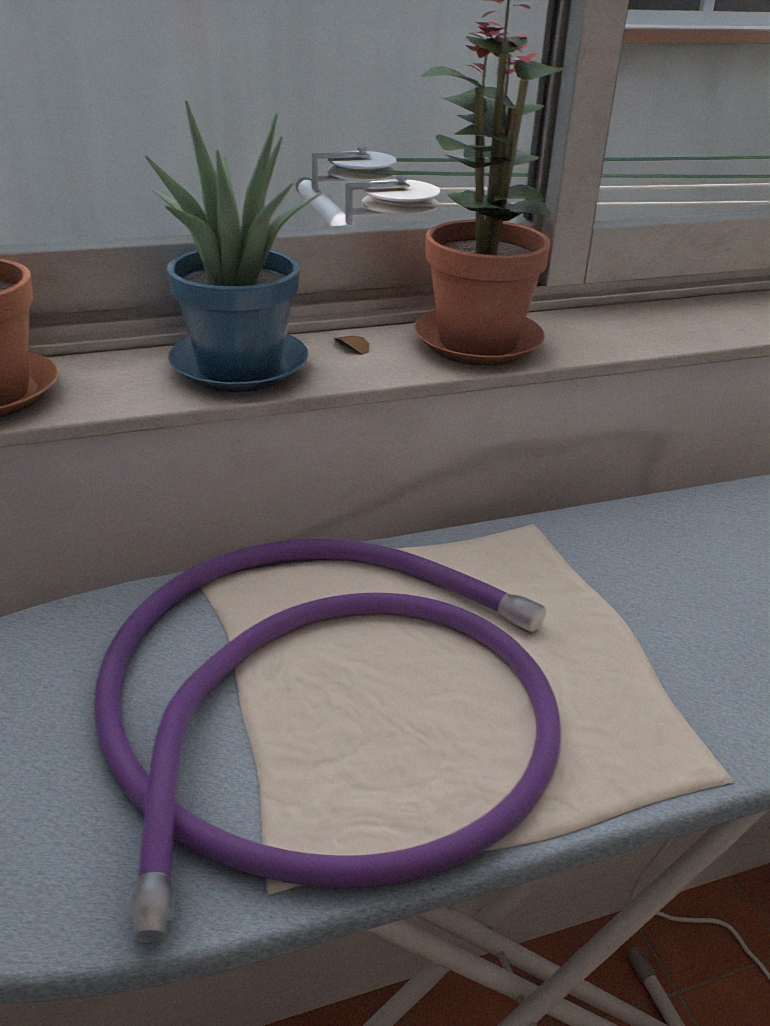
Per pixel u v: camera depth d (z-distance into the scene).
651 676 0.660
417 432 0.843
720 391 0.942
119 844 0.525
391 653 0.670
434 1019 1.330
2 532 0.758
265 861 0.502
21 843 0.523
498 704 0.631
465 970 0.846
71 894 0.498
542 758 0.570
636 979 1.393
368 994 1.356
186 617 0.694
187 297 0.720
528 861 0.529
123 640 0.646
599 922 1.469
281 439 0.799
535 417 0.880
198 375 0.780
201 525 0.819
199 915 0.491
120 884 0.504
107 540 0.795
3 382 0.706
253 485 0.815
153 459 0.768
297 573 0.745
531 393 0.863
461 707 0.627
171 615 0.696
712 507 0.858
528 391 0.860
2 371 0.700
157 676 0.640
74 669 0.643
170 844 0.500
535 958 0.997
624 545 0.799
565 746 0.601
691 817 0.561
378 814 0.549
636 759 0.594
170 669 0.647
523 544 0.793
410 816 0.549
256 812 0.548
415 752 0.592
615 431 0.924
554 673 0.659
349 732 0.603
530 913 1.394
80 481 0.757
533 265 0.785
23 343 0.710
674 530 0.822
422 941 0.798
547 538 0.803
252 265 0.736
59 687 0.627
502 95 0.741
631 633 0.699
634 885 1.348
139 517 0.794
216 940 0.479
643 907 0.848
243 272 0.737
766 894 1.525
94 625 0.682
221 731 0.600
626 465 0.954
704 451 0.981
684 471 0.988
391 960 1.333
